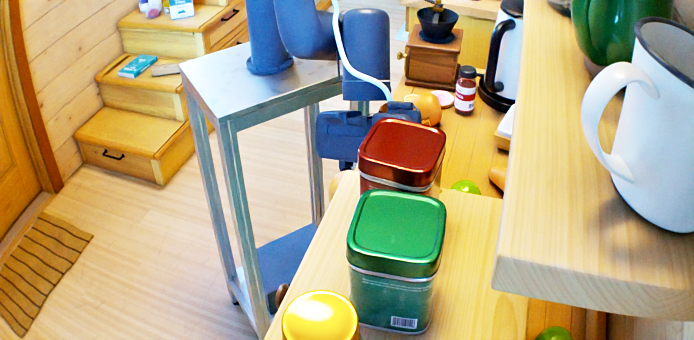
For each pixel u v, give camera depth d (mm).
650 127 218
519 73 366
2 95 1983
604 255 223
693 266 209
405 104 747
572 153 285
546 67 368
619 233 233
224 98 1196
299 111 2912
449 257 567
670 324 393
